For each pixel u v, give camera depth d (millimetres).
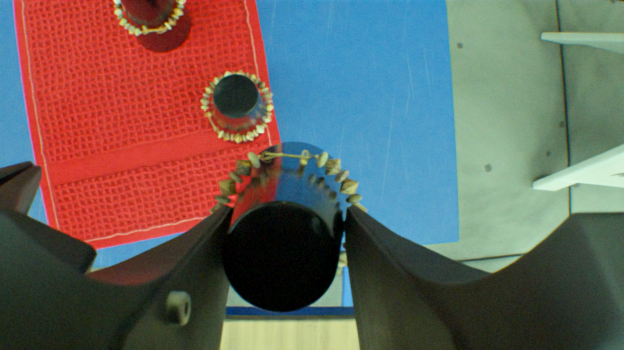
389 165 406
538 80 1485
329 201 132
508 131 1475
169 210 381
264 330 397
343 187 155
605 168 1216
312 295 112
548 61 1488
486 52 1459
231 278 112
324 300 1414
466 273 77
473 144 1460
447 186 414
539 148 1491
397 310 85
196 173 383
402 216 409
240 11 384
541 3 1481
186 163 382
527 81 1480
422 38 407
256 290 112
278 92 393
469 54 1451
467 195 1462
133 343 59
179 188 382
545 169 1496
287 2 392
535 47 1481
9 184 191
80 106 370
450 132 413
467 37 1449
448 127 412
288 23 392
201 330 101
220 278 123
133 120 375
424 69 408
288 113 394
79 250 93
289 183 127
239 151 387
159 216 380
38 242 88
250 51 386
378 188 406
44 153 367
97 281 50
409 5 405
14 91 365
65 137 369
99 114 372
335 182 165
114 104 373
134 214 378
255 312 424
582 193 1517
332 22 397
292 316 410
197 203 384
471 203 1465
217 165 385
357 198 154
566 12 1494
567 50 1497
